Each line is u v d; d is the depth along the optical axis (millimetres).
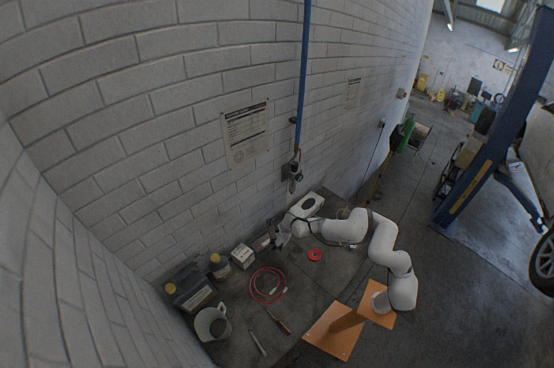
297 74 768
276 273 1045
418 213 2473
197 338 821
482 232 2125
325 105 1039
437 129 4733
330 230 716
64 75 262
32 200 236
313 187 1502
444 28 6050
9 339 66
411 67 2001
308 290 977
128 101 401
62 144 322
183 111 527
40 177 295
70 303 210
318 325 1508
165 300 818
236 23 480
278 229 968
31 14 147
